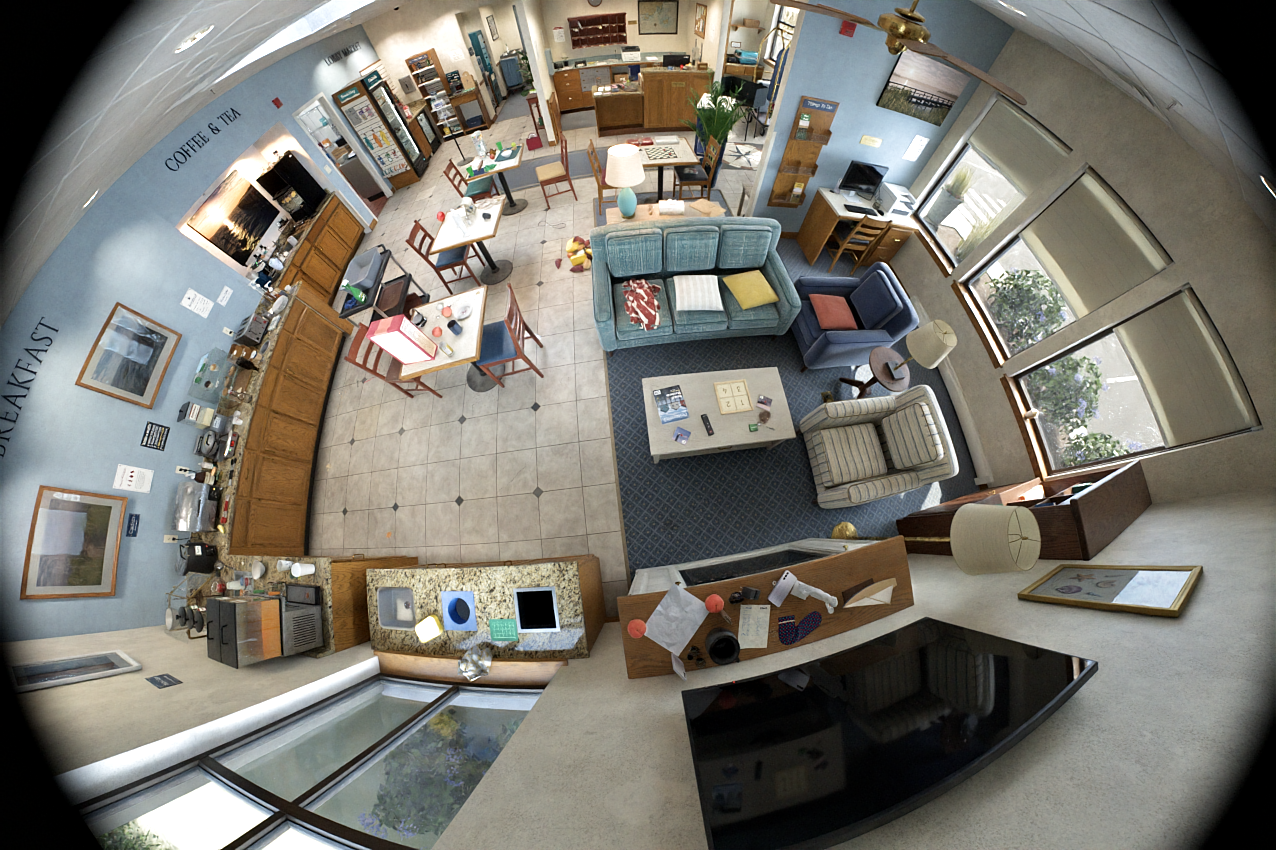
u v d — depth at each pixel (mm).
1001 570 859
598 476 2423
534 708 925
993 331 2017
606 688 1075
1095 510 797
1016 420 1866
